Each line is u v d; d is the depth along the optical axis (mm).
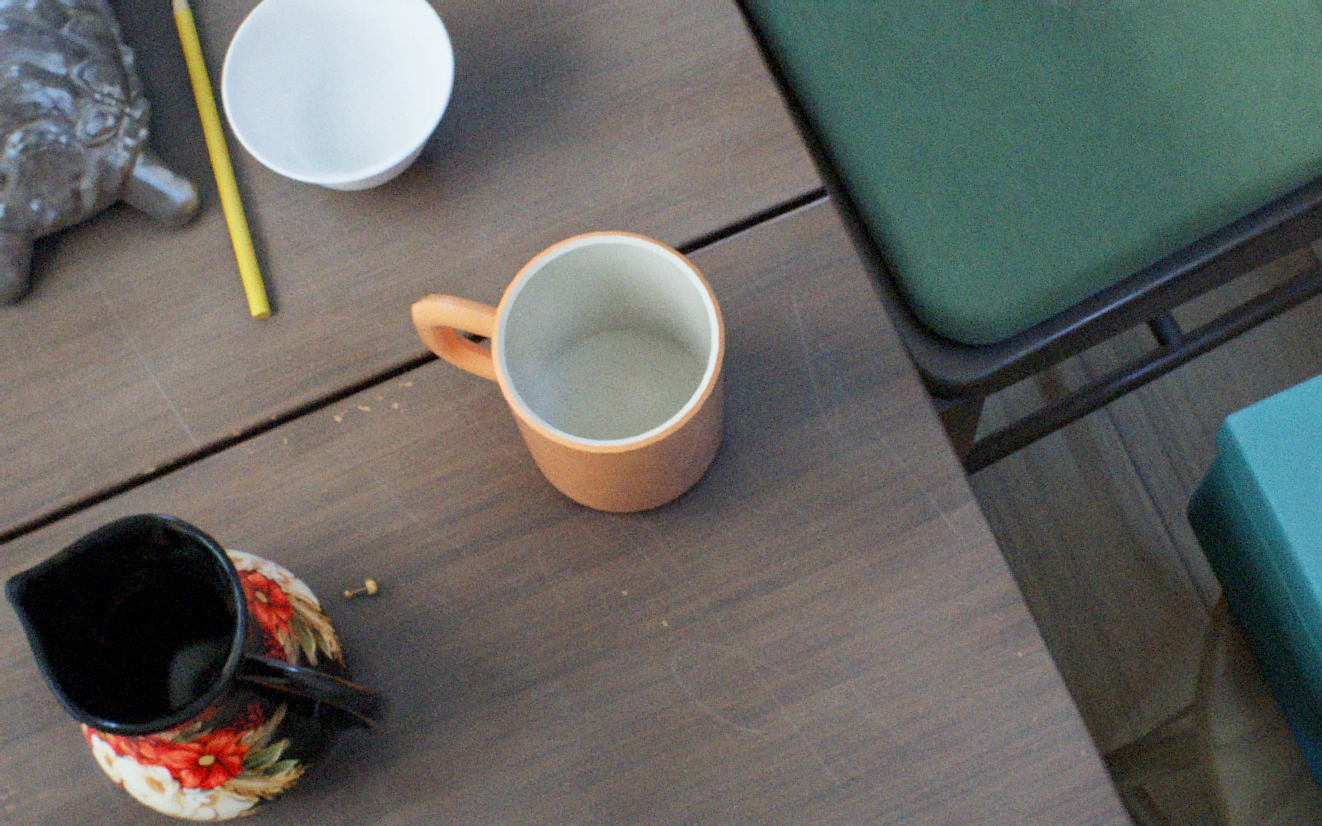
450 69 898
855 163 1268
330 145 944
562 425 912
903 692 882
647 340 920
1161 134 1262
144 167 932
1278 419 996
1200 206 1250
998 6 1288
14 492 921
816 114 1281
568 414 913
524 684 890
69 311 942
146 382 932
